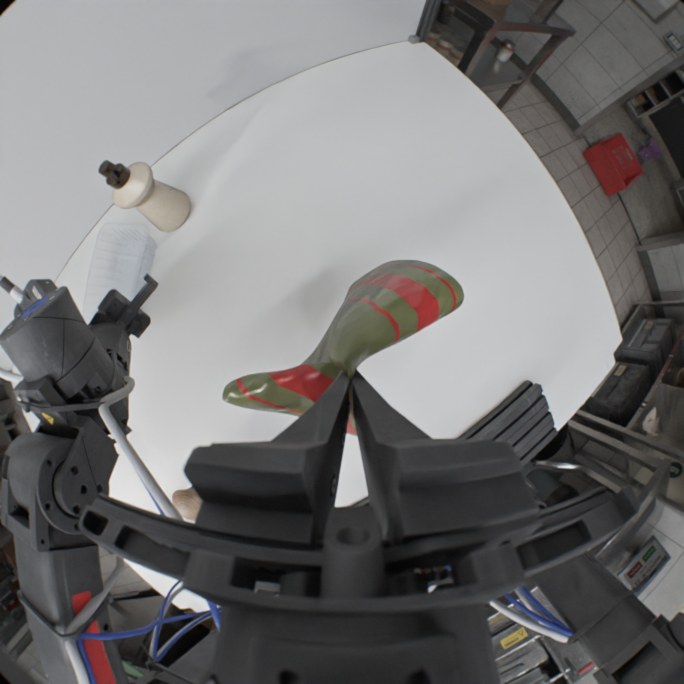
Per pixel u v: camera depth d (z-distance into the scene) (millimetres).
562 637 75
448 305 152
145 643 683
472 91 345
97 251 342
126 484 384
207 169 343
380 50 329
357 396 99
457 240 372
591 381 412
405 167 358
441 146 356
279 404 142
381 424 78
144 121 240
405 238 369
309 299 371
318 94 338
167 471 385
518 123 1159
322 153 351
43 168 158
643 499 458
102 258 345
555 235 378
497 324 387
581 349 400
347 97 341
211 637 178
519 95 1134
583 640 62
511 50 526
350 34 274
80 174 225
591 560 117
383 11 231
